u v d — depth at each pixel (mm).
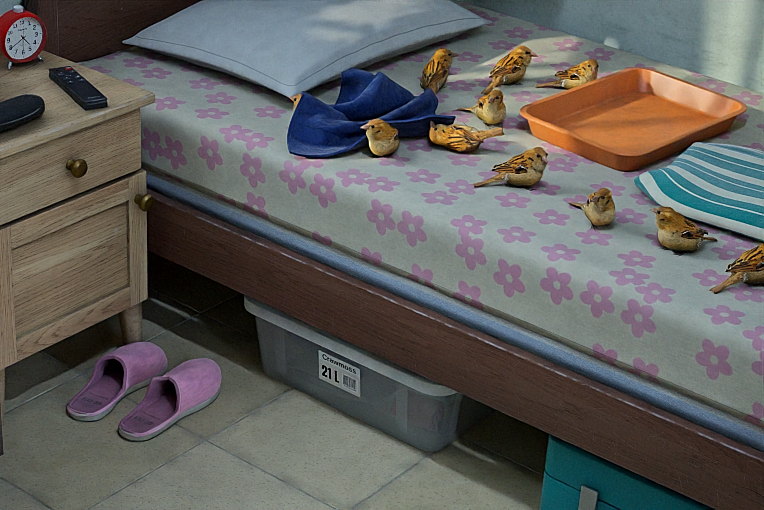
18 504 2793
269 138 2965
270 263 2983
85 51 3298
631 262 2620
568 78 3247
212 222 3049
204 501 2832
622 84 3256
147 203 3039
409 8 3360
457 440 3044
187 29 3241
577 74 3232
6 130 2801
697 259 2645
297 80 3076
